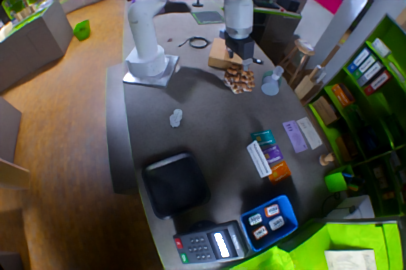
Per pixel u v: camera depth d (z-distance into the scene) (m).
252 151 0.480
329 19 1.319
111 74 0.898
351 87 1.375
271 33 1.316
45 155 1.262
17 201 0.962
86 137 1.420
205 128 0.516
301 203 0.436
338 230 0.287
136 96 0.546
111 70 0.914
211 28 0.790
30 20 1.165
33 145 1.278
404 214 0.654
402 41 0.604
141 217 1.184
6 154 1.020
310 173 0.482
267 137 0.523
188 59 0.651
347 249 0.250
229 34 0.392
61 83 1.696
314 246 0.304
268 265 0.334
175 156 0.453
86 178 1.250
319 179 0.475
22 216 0.913
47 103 1.538
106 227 1.097
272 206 0.411
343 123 1.625
